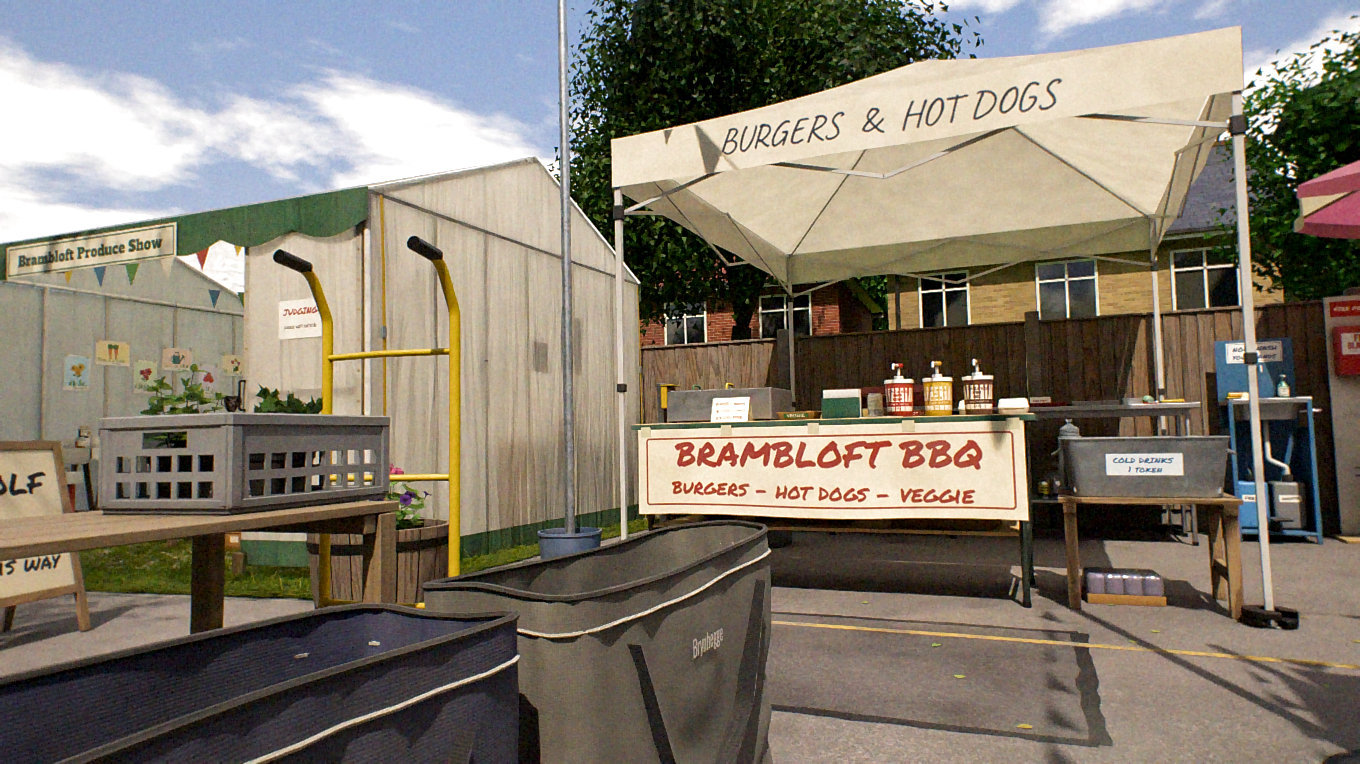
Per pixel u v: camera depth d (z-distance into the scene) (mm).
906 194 6233
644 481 4186
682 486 4107
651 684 1051
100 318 7623
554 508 6162
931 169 5967
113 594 4404
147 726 724
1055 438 6405
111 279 7726
